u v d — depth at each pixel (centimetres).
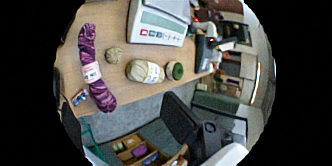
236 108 218.1
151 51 33.5
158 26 26.3
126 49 25.8
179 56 48.2
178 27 33.0
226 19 262.7
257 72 216.0
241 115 206.6
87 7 10.1
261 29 122.2
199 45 59.9
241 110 235.0
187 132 5.3
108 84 23.5
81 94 16.6
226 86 308.6
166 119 7.7
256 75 218.1
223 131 5.1
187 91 278.8
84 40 12.0
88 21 13.5
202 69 69.6
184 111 5.8
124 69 26.8
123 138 117.6
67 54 11.3
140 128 154.6
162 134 136.0
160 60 38.1
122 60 25.6
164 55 39.3
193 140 5.0
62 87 10.9
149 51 32.8
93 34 13.7
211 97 277.8
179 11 27.6
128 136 125.3
